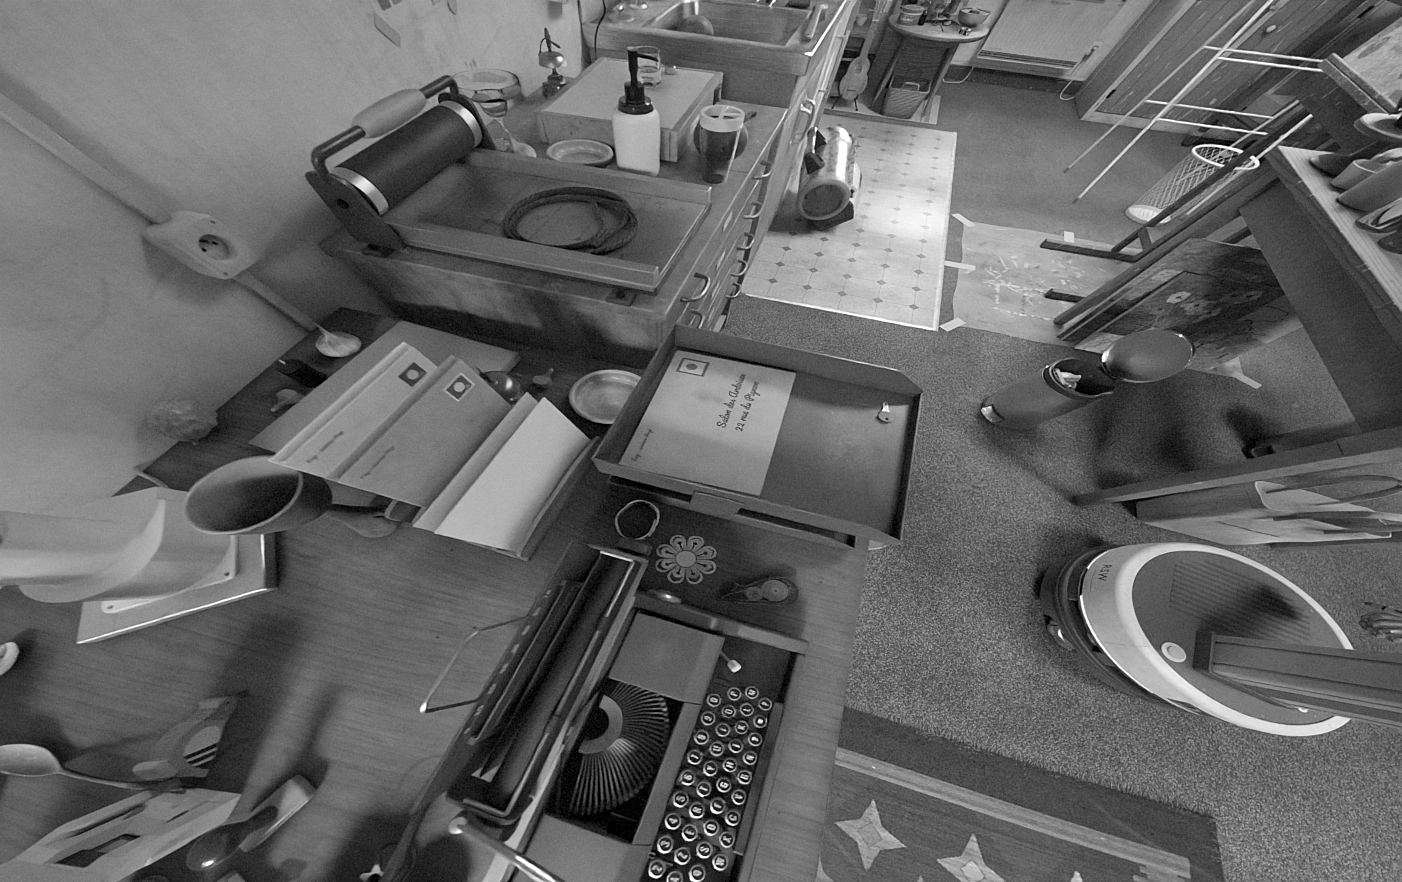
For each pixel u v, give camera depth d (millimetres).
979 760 976
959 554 1234
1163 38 2373
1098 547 1144
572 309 643
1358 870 903
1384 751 1016
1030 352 1671
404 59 654
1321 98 1301
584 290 598
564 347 769
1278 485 1069
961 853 892
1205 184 1633
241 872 352
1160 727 1026
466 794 304
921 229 2084
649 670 357
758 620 467
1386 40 1163
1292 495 1090
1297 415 1551
